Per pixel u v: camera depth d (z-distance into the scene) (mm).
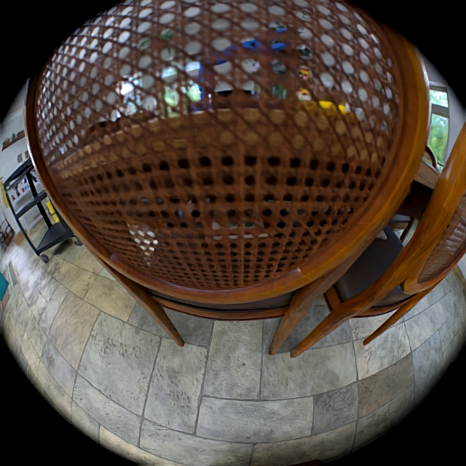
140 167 80
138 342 519
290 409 288
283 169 82
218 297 215
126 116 55
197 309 310
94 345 426
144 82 1845
